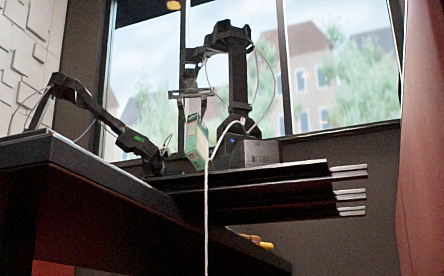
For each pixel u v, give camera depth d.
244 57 1.023
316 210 0.998
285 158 1.960
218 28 1.044
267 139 2.072
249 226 1.938
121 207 0.705
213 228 0.996
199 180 0.789
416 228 0.732
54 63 2.720
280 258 1.611
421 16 0.423
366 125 1.896
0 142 0.592
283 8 2.251
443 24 0.379
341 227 1.775
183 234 0.935
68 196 0.642
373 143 1.818
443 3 0.382
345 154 1.854
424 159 0.505
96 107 1.275
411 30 0.478
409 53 0.520
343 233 1.765
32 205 0.698
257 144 0.758
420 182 0.578
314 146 1.920
